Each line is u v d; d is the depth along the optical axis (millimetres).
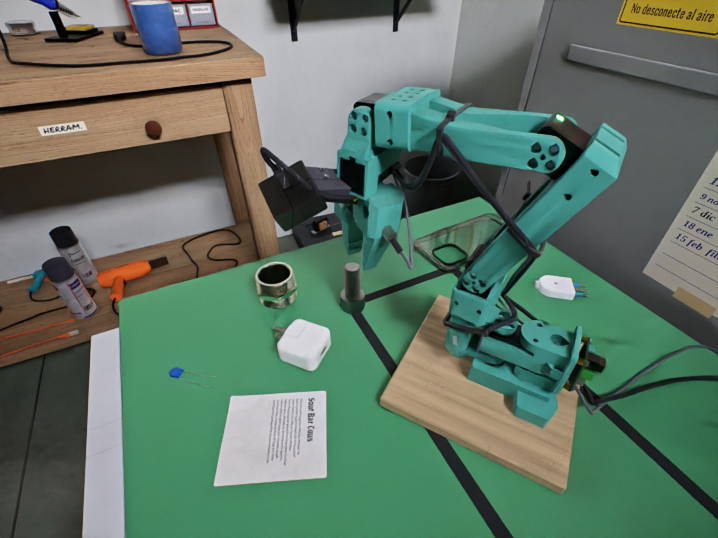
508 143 245
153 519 315
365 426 374
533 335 345
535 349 338
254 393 402
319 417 380
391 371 421
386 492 329
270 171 1668
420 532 306
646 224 579
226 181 1488
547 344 337
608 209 625
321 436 366
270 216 1113
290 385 409
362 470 342
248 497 327
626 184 588
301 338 421
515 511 317
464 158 261
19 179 1302
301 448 357
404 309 493
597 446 358
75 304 1166
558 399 379
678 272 558
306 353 406
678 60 489
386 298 508
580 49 591
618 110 569
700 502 322
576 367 346
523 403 359
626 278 631
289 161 1679
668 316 588
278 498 326
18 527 954
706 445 358
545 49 645
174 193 1546
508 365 384
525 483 333
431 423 362
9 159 784
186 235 1671
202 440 365
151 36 817
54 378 1278
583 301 501
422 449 356
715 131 476
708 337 548
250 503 323
